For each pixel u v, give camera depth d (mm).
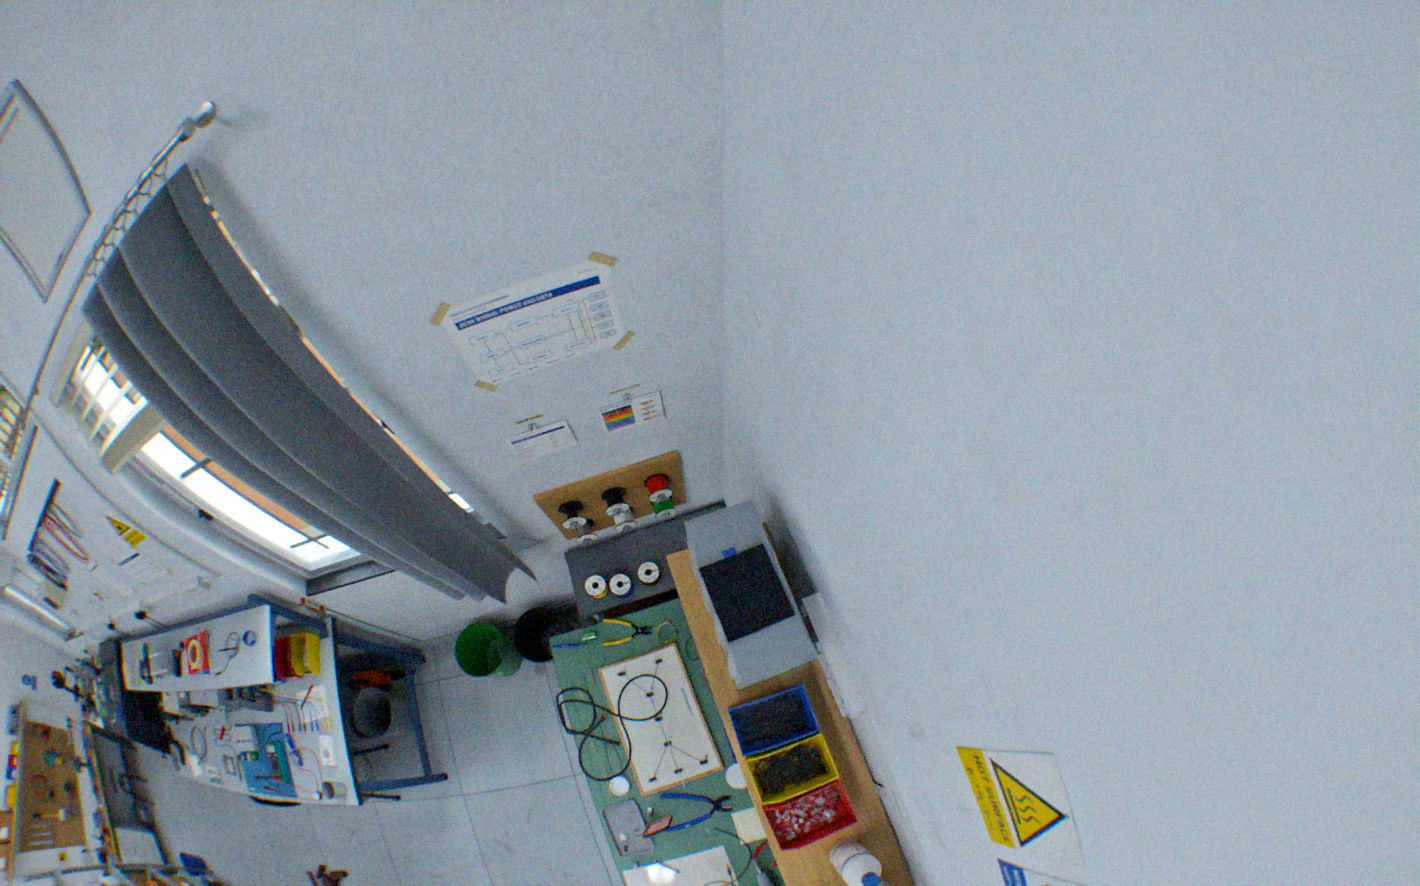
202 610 1099
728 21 430
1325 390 51
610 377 967
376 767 1756
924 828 589
